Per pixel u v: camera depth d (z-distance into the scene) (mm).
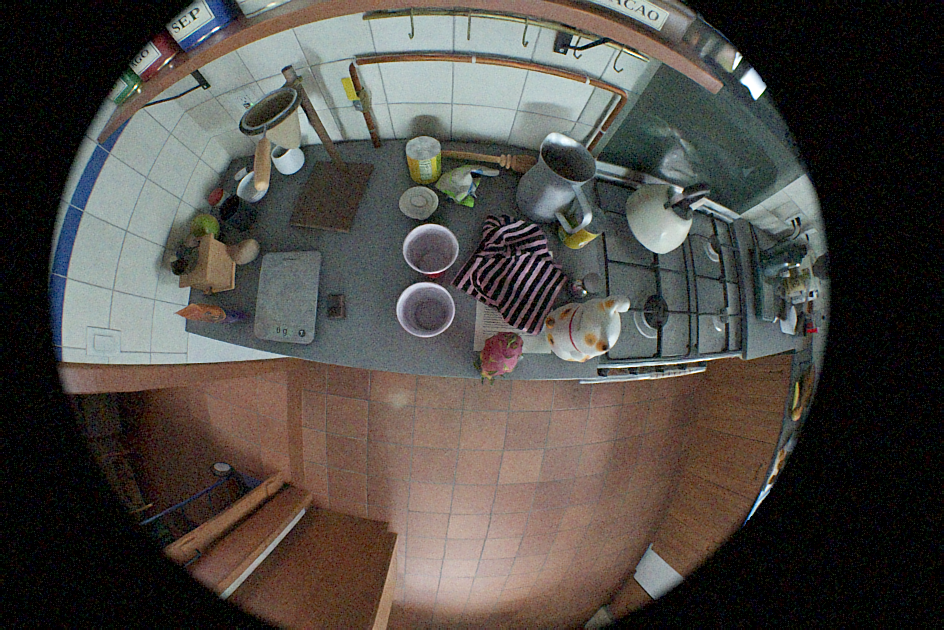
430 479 1295
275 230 614
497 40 331
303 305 559
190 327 570
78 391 150
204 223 538
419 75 440
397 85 470
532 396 1379
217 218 630
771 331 525
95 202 210
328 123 589
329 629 282
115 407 1196
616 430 1315
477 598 1036
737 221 613
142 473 1154
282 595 401
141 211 368
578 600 932
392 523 1229
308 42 318
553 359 548
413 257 538
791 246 357
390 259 593
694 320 579
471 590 1066
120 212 298
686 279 591
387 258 594
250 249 570
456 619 954
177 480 1200
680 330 576
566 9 121
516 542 1176
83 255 202
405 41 347
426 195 561
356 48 356
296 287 567
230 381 1405
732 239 619
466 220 607
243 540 601
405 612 988
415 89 483
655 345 572
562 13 127
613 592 901
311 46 330
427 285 472
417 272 587
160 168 393
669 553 728
